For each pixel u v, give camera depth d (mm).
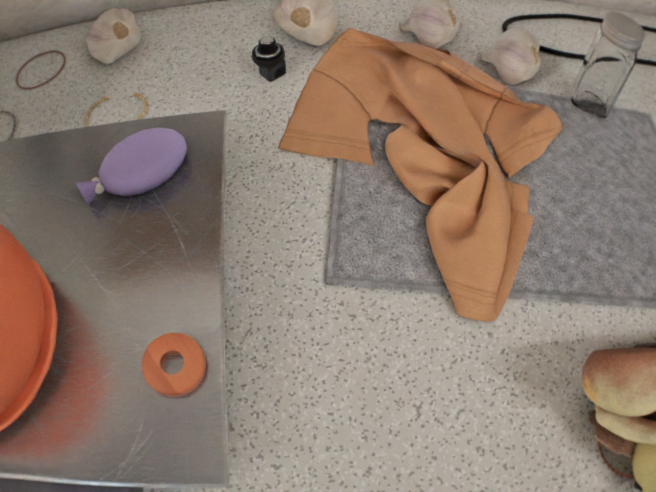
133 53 539
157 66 526
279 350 373
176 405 307
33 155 407
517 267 399
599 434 312
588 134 479
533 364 367
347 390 358
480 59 536
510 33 488
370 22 564
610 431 311
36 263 339
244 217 429
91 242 364
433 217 406
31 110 498
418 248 411
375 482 326
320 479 327
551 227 422
